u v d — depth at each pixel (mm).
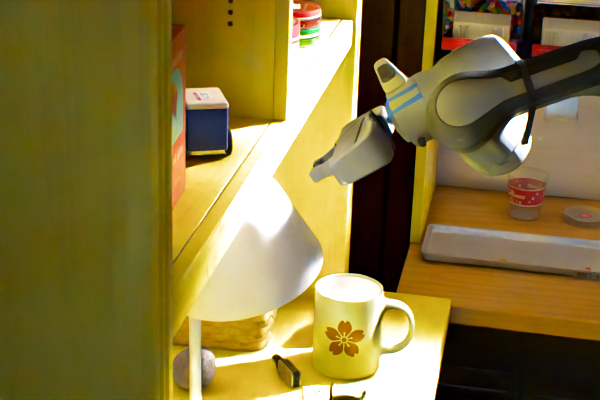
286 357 1901
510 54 1700
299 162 2002
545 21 2155
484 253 2315
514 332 2736
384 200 2732
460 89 1612
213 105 1299
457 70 1716
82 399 996
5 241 960
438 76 1731
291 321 2010
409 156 2680
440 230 2401
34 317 979
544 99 1587
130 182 923
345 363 1834
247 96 1448
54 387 998
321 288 1872
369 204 2736
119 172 922
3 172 940
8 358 997
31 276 966
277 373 1856
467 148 1619
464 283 2204
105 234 941
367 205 2737
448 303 2085
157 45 904
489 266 2266
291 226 1511
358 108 2666
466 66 1712
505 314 2111
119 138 912
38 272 964
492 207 2535
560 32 2138
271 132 1412
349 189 2013
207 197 1228
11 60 907
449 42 2123
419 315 2042
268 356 1902
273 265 1488
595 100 2513
